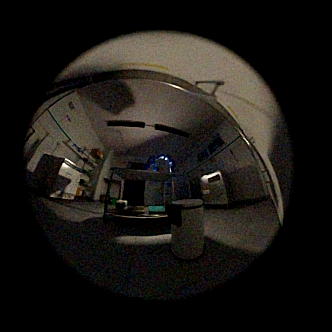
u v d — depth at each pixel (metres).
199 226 0.255
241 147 0.793
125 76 0.101
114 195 2.138
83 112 0.844
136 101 1.092
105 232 0.357
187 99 1.029
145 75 0.112
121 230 0.487
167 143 2.497
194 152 2.608
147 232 0.536
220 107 0.188
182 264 0.125
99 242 0.202
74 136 0.850
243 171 0.757
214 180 1.115
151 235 0.480
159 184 2.639
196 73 0.052
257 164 0.455
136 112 1.357
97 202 1.491
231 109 0.125
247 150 0.658
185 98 1.015
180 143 2.474
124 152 2.940
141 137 2.190
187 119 1.534
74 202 0.684
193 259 0.139
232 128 0.940
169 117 1.528
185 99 1.037
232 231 0.225
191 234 0.236
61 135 0.459
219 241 0.205
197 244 0.196
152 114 1.448
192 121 1.569
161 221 0.881
